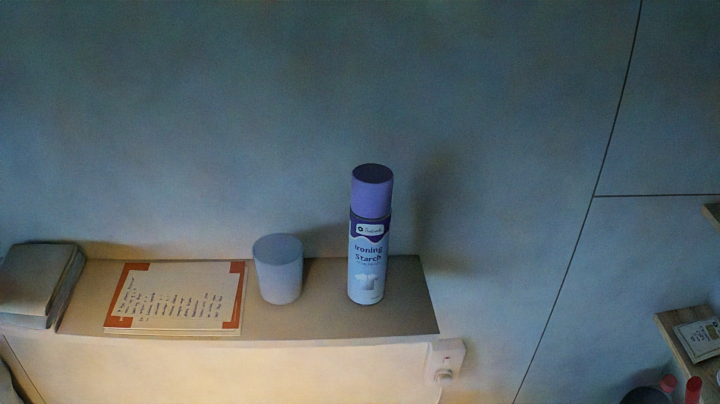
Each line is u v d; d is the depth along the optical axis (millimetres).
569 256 900
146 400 1048
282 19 621
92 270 783
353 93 688
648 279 967
